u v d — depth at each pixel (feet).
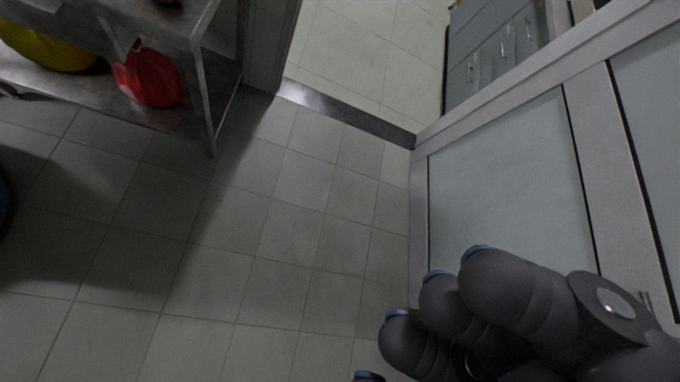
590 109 2.644
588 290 0.199
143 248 3.438
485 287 0.207
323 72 5.333
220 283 3.703
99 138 3.529
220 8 3.260
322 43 5.511
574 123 2.764
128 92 3.020
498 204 3.504
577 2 4.043
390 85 6.009
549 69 3.126
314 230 4.452
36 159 3.203
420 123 6.097
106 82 3.156
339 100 5.322
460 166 4.299
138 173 3.619
